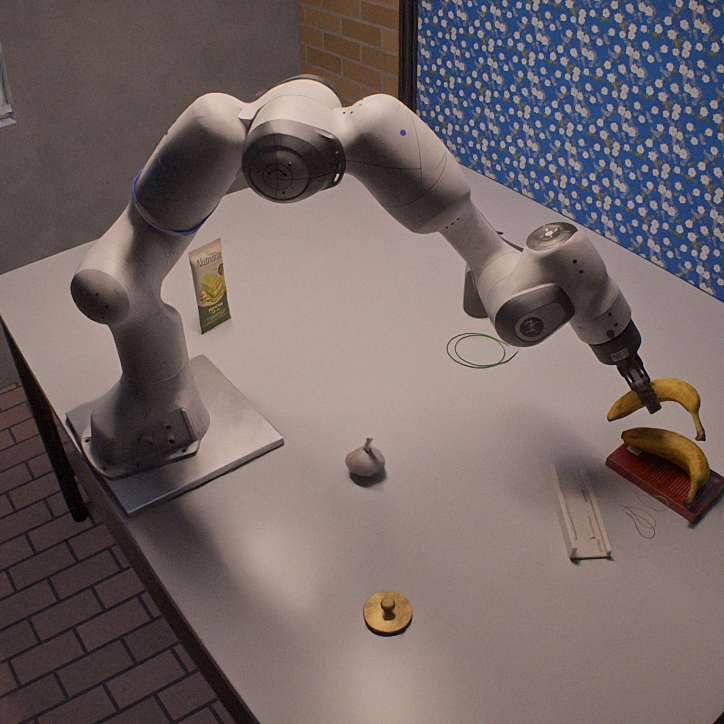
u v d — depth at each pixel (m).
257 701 0.932
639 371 1.105
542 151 1.899
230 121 0.915
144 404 1.206
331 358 1.483
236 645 0.999
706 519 1.144
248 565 1.105
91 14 2.238
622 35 1.553
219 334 1.550
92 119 2.433
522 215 1.930
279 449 1.293
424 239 1.835
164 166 0.951
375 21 2.352
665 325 1.553
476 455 1.274
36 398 1.943
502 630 1.009
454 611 1.037
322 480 1.237
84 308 1.024
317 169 0.871
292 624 1.025
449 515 1.174
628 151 1.677
